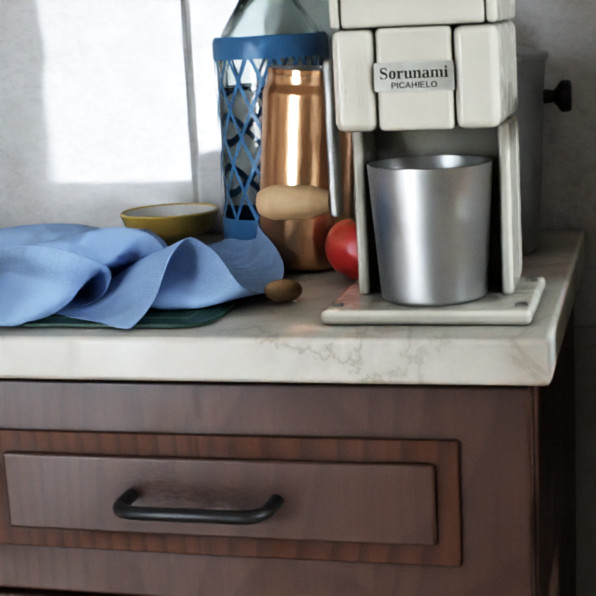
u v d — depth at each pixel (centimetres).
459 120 86.9
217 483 92.3
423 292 90.6
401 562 90.8
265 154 109.5
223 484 92.2
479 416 87.9
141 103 132.2
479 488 88.8
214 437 92.2
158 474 93.3
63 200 136.1
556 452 105.6
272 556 92.9
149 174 133.4
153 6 130.1
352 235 102.8
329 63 92.1
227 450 92.2
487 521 89.1
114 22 131.3
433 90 86.8
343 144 108.5
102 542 95.9
